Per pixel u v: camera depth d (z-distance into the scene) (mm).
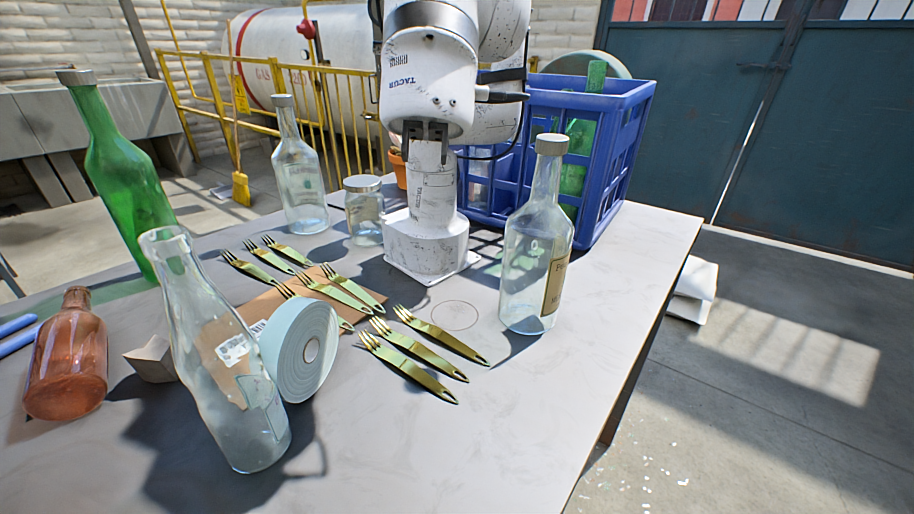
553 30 2738
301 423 388
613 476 1181
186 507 319
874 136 2027
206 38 3757
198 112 3376
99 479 338
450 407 407
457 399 413
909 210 2063
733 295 2013
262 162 3974
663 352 1645
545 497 328
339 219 812
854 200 2180
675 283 895
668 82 2484
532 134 1103
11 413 395
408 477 342
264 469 347
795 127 2202
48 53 2988
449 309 551
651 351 1650
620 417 1177
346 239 734
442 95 270
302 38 2924
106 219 2743
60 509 316
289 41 3014
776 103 2208
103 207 2928
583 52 935
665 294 588
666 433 1310
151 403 407
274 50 3131
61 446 364
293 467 349
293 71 3040
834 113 2082
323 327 417
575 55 944
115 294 574
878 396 1455
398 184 977
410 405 408
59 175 2871
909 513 1097
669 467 1207
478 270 643
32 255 2297
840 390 1477
